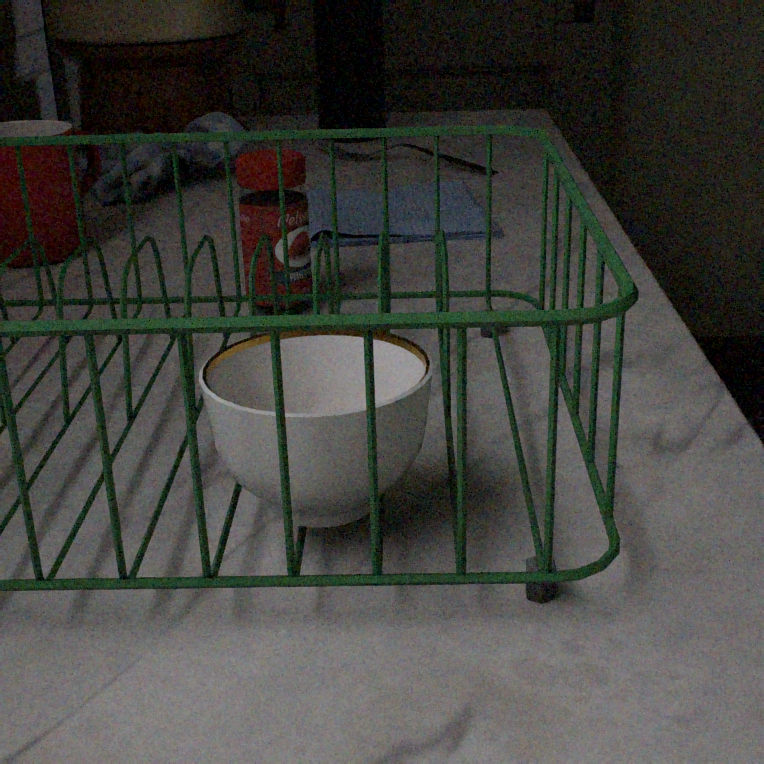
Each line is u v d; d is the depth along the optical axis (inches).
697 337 108.74
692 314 107.93
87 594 16.94
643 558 17.43
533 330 26.53
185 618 16.30
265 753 13.69
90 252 33.42
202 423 22.34
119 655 15.55
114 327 14.12
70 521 18.94
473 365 24.68
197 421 22.43
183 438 20.30
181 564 17.63
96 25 43.51
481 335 26.19
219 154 40.77
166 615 16.38
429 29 88.08
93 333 14.20
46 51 54.69
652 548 17.68
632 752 13.53
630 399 22.83
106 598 16.82
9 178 30.96
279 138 25.15
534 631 15.79
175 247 33.66
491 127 25.01
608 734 13.83
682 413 22.16
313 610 16.40
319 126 47.67
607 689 14.61
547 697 14.50
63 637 15.96
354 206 36.55
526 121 50.33
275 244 26.90
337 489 16.15
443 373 22.60
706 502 18.95
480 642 15.59
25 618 16.41
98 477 20.36
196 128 42.20
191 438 14.77
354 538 18.20
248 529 18.55
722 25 97.26
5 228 31.57
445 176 41.07
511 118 51.09
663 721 14.02
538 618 16.07
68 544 17.01
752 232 104.60
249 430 15.84
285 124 51.25
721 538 17.90
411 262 31.66
